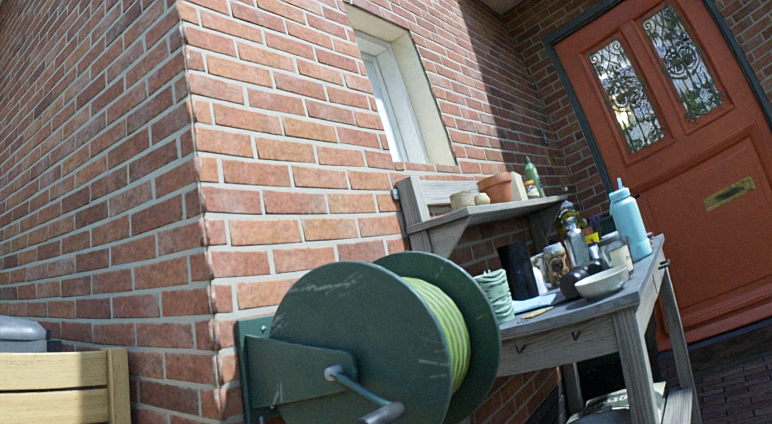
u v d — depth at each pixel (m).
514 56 2.815
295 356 0.631
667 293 0.973
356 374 0.535
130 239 1.049
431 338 0.482
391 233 1.113
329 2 1.596
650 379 0.474
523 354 0.743
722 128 1.563
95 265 1.147
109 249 1.115
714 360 0.961
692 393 0.708
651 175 1.902
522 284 1.050
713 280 1.315
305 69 1.295
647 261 0.786
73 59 1.691
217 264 0.812
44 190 1.605
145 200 1.043
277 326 0.706
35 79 2.039
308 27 1.431
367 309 0.582
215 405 0.650
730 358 0.884
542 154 2.186
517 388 1.019
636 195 1.913
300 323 0.670
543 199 1.351
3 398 0.712
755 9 1.464
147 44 1.244
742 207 1.313
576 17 2.602
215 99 1.051
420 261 0.699
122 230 1.085
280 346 0.663
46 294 1.354
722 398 0.703
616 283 0.640
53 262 1.370
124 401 0.803
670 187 1.769
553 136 2.505
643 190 1.919
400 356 0.507
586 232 1.318
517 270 1.081
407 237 1.139
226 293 0.784
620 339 0.564
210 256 0.814
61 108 1.670
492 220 1.399
